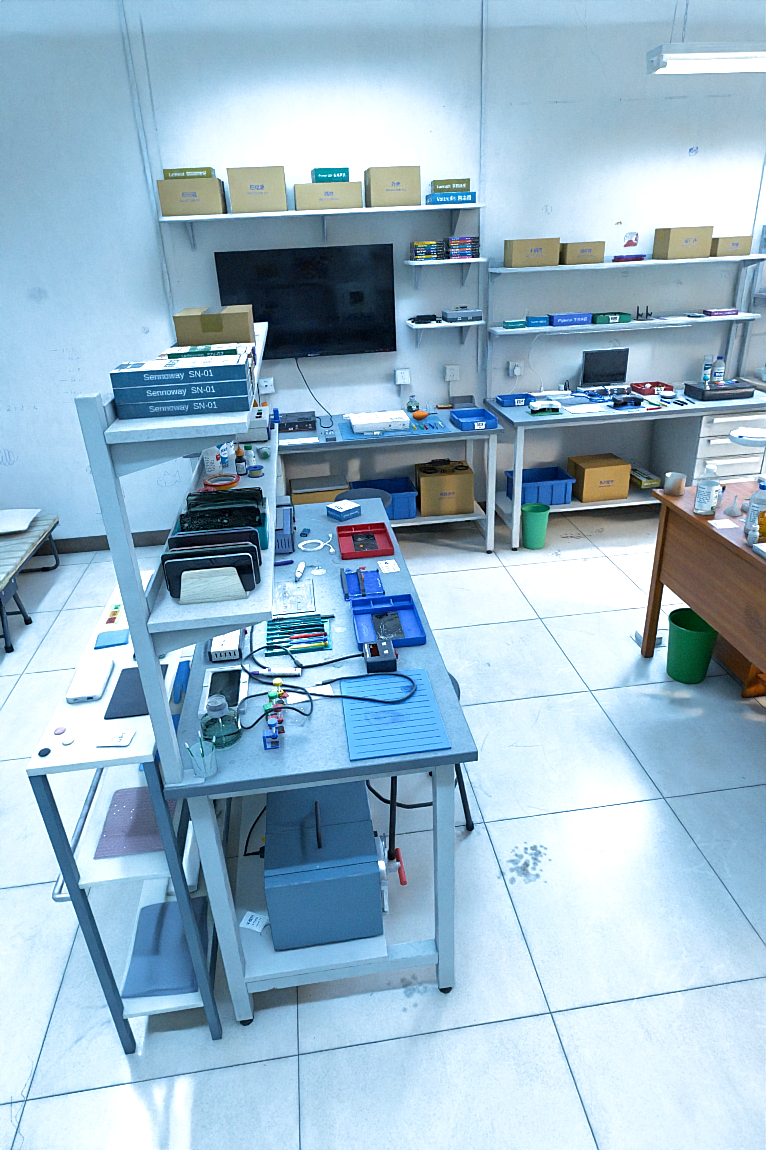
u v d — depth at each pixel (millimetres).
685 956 1746
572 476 4295
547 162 3728
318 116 3500
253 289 3724
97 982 1753
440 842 1461
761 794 2231
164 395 1045
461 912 1889
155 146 3463
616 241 3949
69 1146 1432
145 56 3304
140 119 3396
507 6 3409
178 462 4156
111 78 3323
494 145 3660
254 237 3695
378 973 1742
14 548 3576
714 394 3875
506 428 4338
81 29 3230
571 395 4010
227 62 3356
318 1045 1591
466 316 3777
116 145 3440
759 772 2320
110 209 3553
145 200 3556
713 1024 1595
